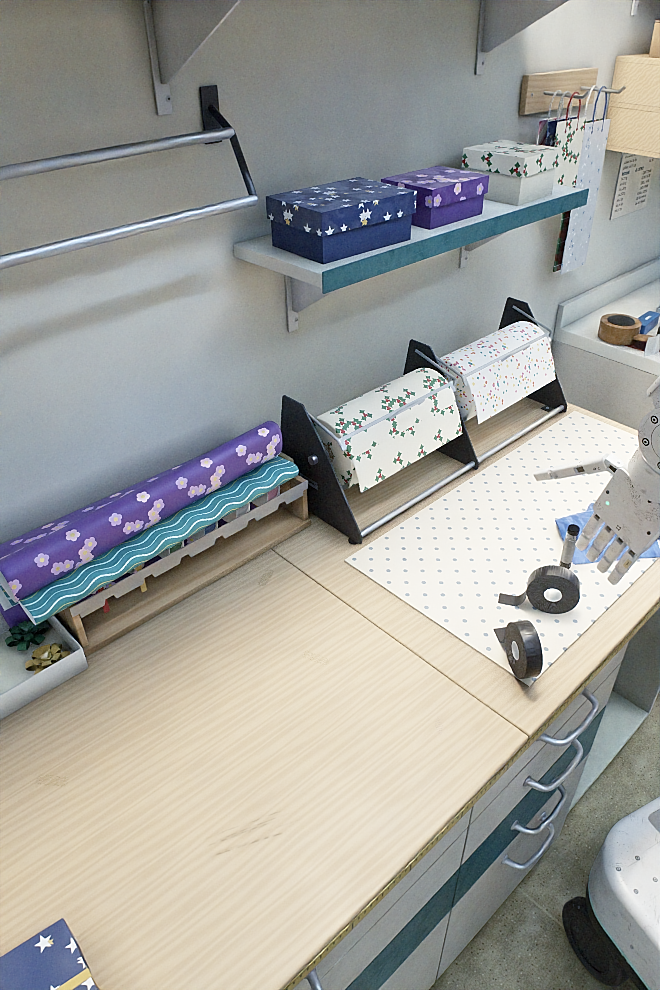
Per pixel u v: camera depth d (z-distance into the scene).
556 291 2.002
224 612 1.189
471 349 1.526
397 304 1.545
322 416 1.308
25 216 0.933
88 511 1.122
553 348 2.116
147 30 0.930
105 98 0.937
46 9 0.840
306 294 1.282
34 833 0.877
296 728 1.003
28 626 1.132
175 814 0.899
